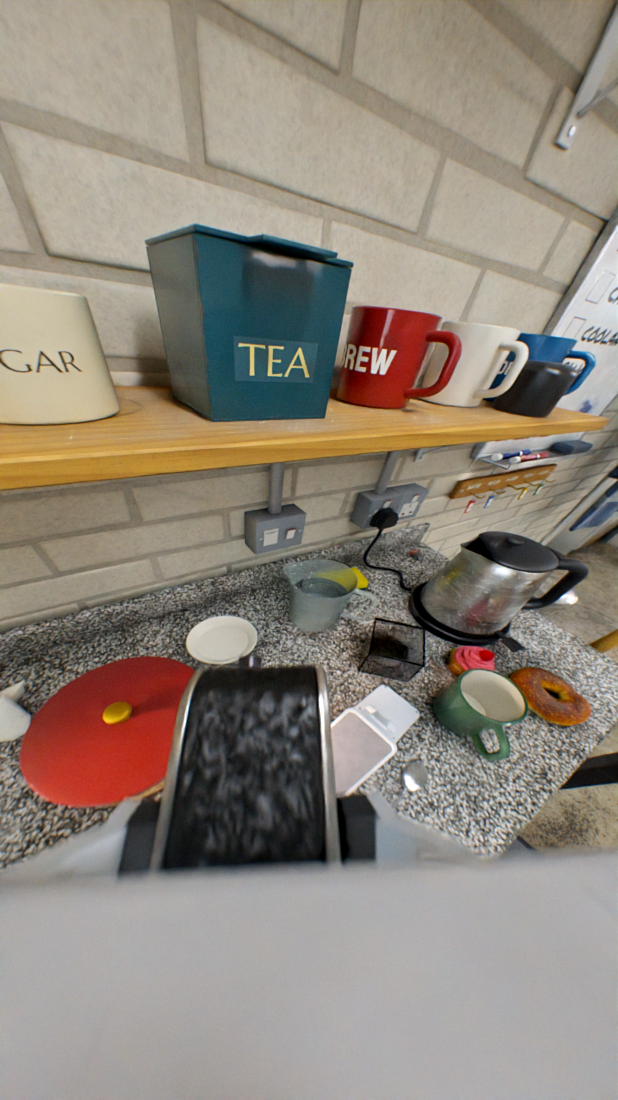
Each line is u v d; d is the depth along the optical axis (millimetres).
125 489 383
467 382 366
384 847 87
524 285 440
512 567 448
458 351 277
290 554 650
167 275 200
